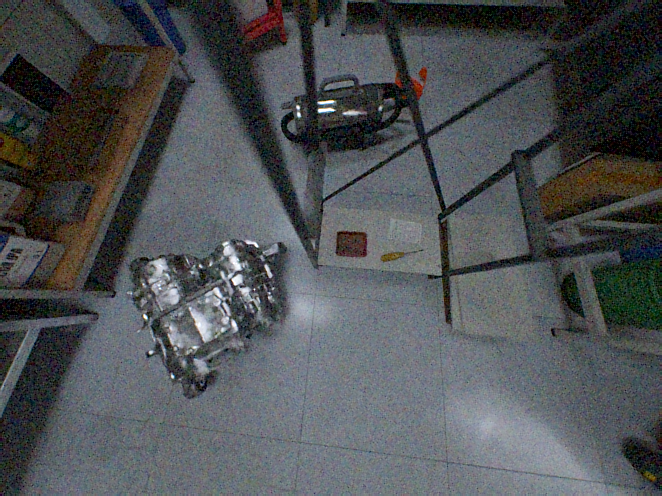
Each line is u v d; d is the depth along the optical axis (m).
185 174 1.036
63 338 0.827
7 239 0.616
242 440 0.715
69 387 0.775
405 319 0.815
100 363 0.796
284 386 0.759
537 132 1.057
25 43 0.875
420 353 0.779
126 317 0.843
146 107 0.944
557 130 0.392
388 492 0.666
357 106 0.827
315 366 0.775
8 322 0.604
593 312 0.669
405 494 0.663
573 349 0.770
